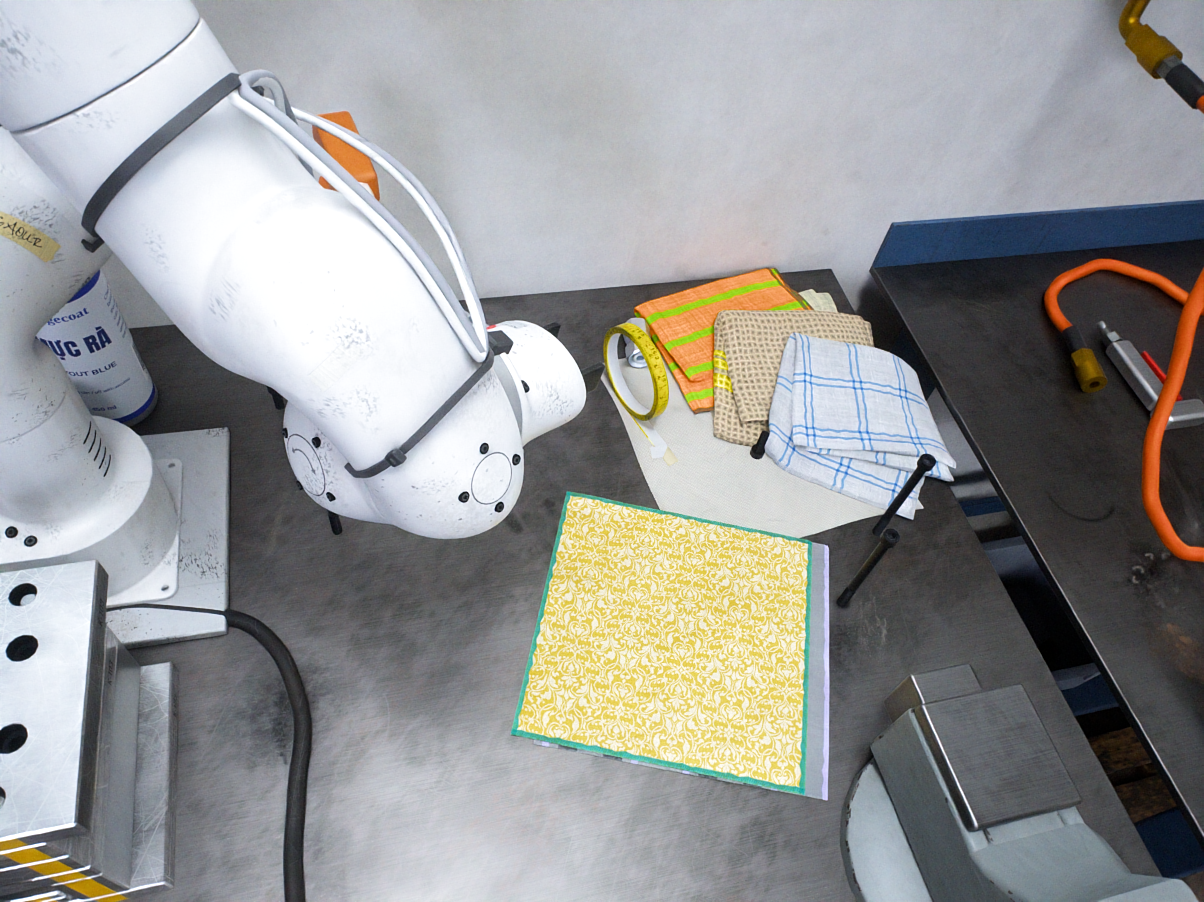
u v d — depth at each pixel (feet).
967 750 1.850
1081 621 2.490
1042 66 2.707
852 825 2.043
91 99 0.939
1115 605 2.535
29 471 1.813
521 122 2.439
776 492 2.621
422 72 2.253
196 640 2.165
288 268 1.020
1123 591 2.566
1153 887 1.606
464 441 1.229
